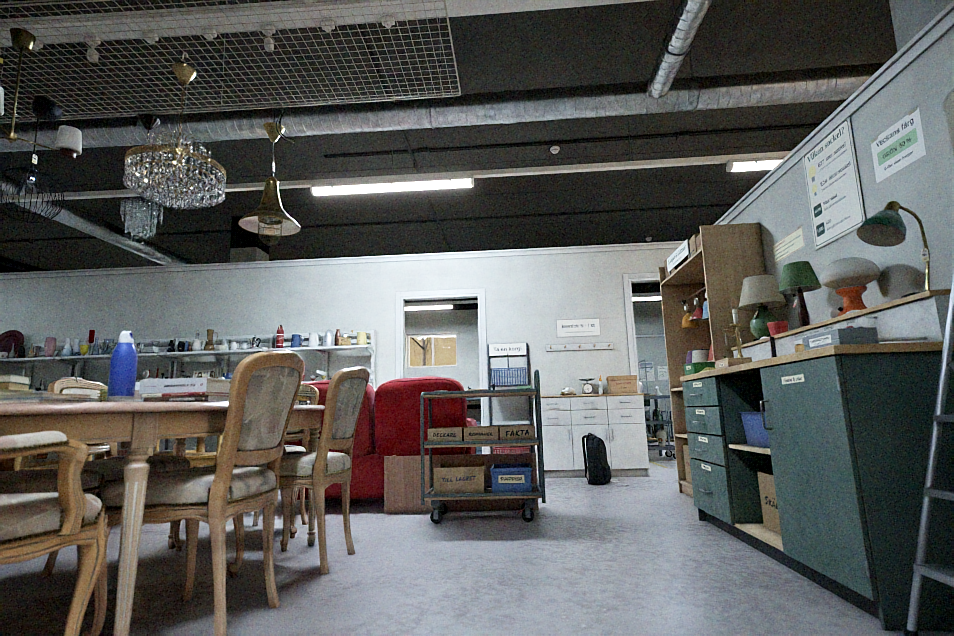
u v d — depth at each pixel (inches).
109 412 61.60
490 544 113.39
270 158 229.17
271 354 74.84
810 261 122.35
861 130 103.70
